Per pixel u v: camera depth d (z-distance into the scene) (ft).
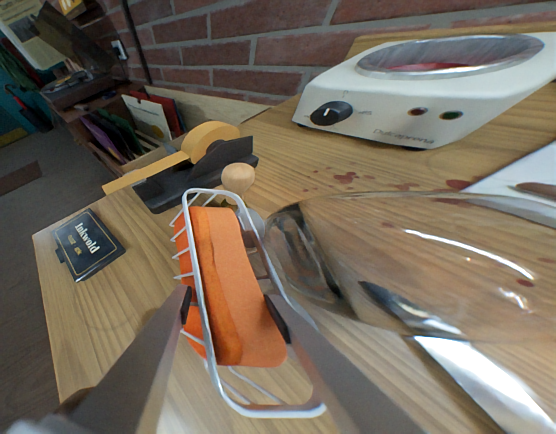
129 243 0.694
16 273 4.013
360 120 0.649
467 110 0.476
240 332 0.283
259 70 1.455
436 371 0.331
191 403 0.386
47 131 9.810
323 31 1.040
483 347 0.334
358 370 0.178
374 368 0.352
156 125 2.603
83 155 6.877
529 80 0.432
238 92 1.748
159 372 0.186
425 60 0.661
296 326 0.248
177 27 1.752
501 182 0.466
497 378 0.296
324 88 0.666
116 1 2.129
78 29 3.417
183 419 0.375
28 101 9.231
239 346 0.270
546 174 0.451
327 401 0.168
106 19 2.526
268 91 1.515
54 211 5.102
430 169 0.569
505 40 0.526
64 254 0.689
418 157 0.605
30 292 3.600
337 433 0.317
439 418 0.301
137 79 3.058
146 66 2.598
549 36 0.508
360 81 0.610
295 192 0.644
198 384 0.402
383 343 0.369
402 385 0.331
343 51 1.032
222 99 1.883
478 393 0.292
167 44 2.005
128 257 0.656
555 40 0.492
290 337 0.247
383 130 0.621
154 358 0.199
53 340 0.542
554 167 0.456
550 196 0.411
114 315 0.541
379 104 0.584
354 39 0.971
